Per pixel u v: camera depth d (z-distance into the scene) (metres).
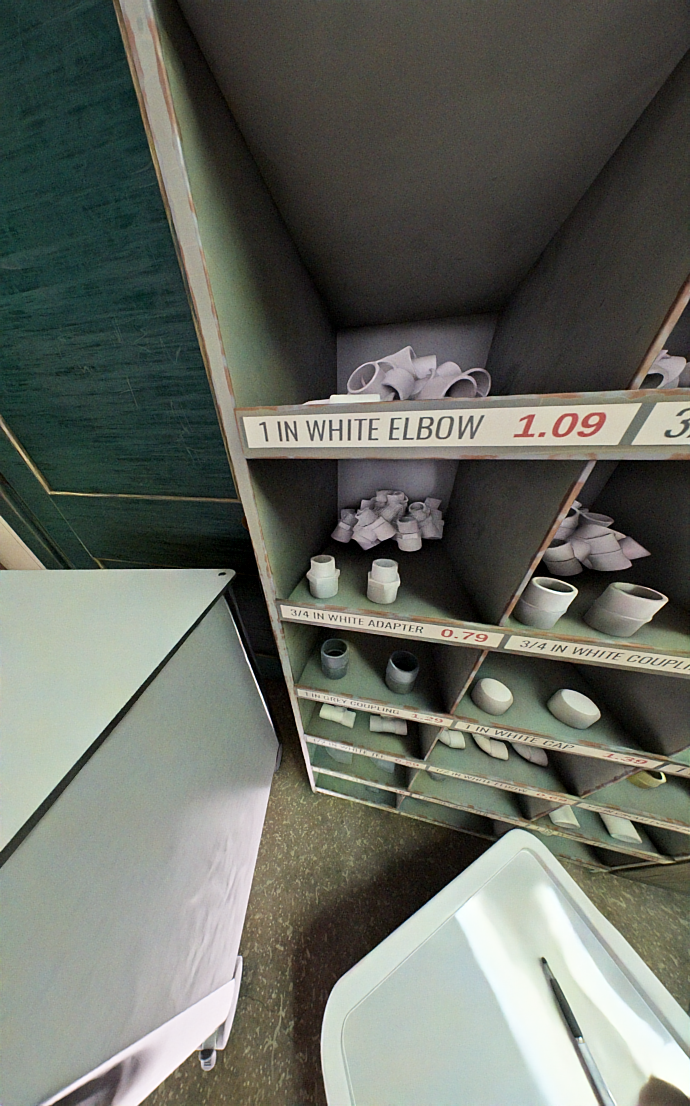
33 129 0.299
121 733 0.192
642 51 0.101
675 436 0.111
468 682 0.248
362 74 0.107
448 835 0.571
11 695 0.185
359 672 0.366
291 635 0.297
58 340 0.429
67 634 0.247
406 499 0.374
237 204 0.130
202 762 0.304
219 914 0.343
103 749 0.177
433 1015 0.316
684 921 0.465
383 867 0.527
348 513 0.370
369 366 0.256
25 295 0.401
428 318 0.301
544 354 0.180
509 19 0.094
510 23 0.094
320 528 0.366
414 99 0.115
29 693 0.186
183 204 0.106
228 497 0.538
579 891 0.393
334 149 0.134
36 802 0.128
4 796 0.130
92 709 0.175
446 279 0.233
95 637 0.243
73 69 0.269
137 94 0.262
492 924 0.376
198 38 0.098
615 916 0.471
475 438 0.127
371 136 0.128
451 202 0.162
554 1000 0.325
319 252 0.202
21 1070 0.130
